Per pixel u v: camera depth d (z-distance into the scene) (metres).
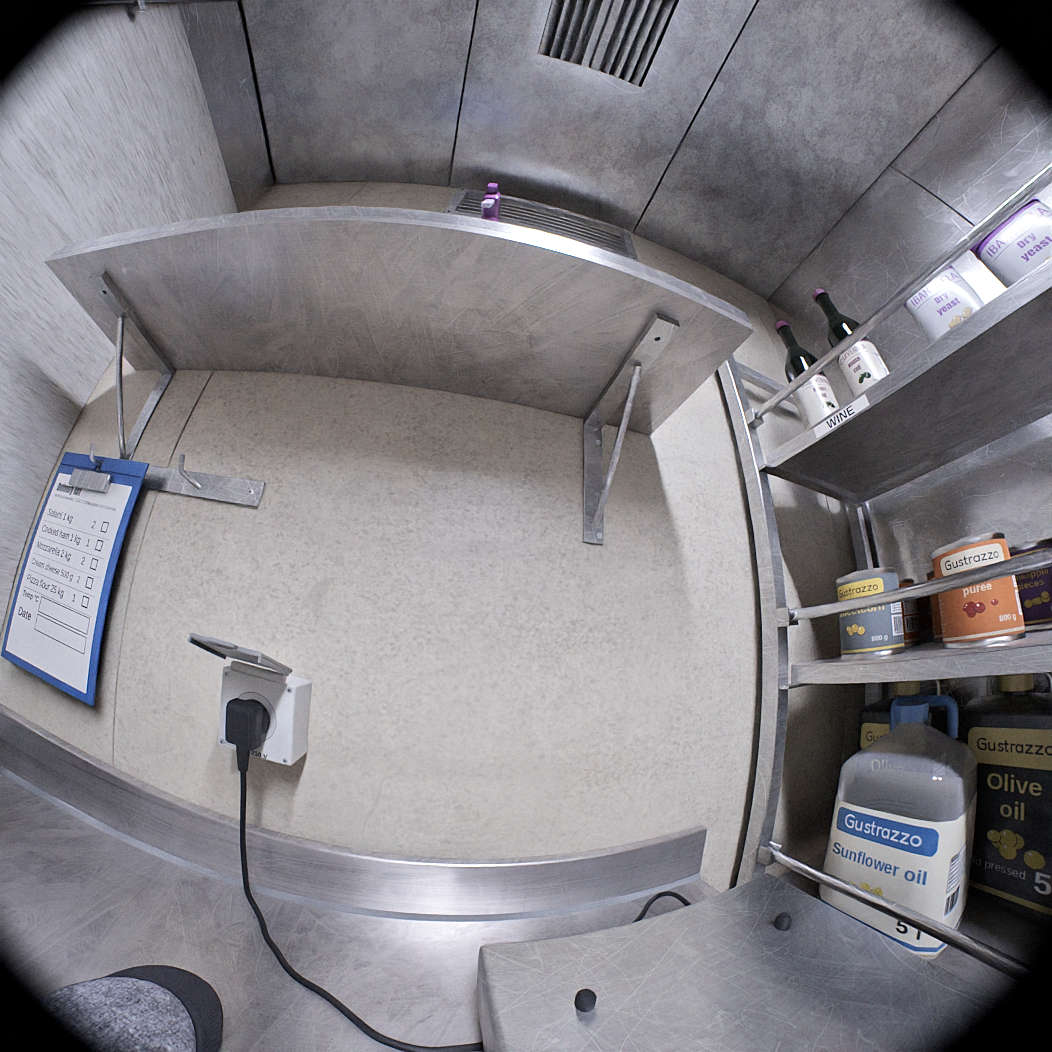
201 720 0.265
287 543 0.356
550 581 0.414
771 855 0.281
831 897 0.186
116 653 0.249
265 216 0.209
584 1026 0.078
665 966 0.117
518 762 0.339
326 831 0.263
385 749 0.313
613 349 0.367
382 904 0.220
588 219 0.683
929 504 0.415
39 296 0.170
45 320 0.192
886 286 0.455
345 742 0.306
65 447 0.285
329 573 0.358
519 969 0.126
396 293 0.307
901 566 0.469
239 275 0.254
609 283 0.285
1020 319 0.121
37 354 0.196
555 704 0.369
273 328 0.336
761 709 0.422
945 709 0.253
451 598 0.382
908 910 0.102
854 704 0.469
